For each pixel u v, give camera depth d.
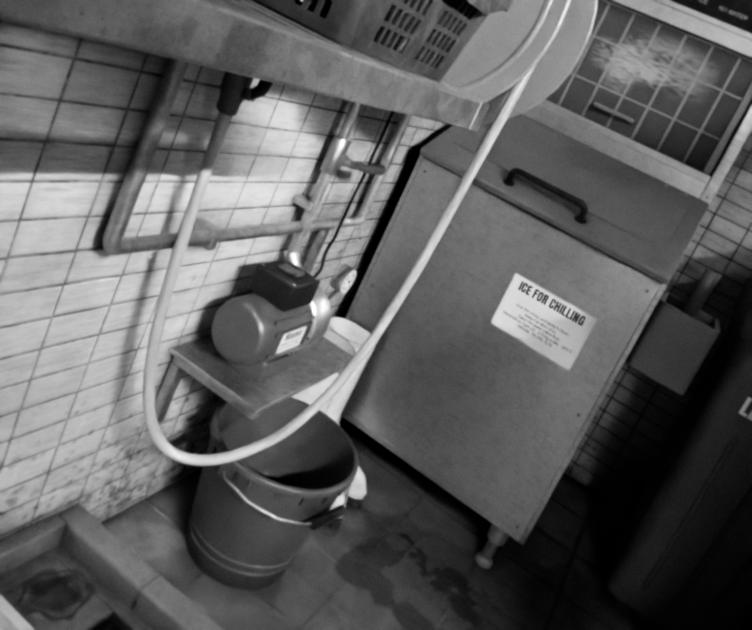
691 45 1.759
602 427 2.273
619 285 1.516
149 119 0.893
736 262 2.109
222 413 1.378
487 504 1.645
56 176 0.849
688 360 1.508
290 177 1.312
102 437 1.196
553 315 1.571
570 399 1.564
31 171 0.814
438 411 1.682
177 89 0.892
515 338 1.605
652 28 1.791
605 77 1.838
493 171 1.633
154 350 1.055
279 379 1.295
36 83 0.764
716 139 1.745
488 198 1.616
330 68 0.436
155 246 1.003
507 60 0.956
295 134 1.256
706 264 2.140
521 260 1.593
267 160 1.219
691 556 1.672
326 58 0.427
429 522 1.768
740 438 1.607
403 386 1.714
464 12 0.643
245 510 1.257
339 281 1.381
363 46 0.541
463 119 0.688
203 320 1.293
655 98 1.794
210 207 1.143
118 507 1.354
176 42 0.317
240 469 1.232
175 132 0.989
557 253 1.562
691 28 1.742
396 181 1.767
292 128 1.238
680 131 1.775
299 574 1.425
